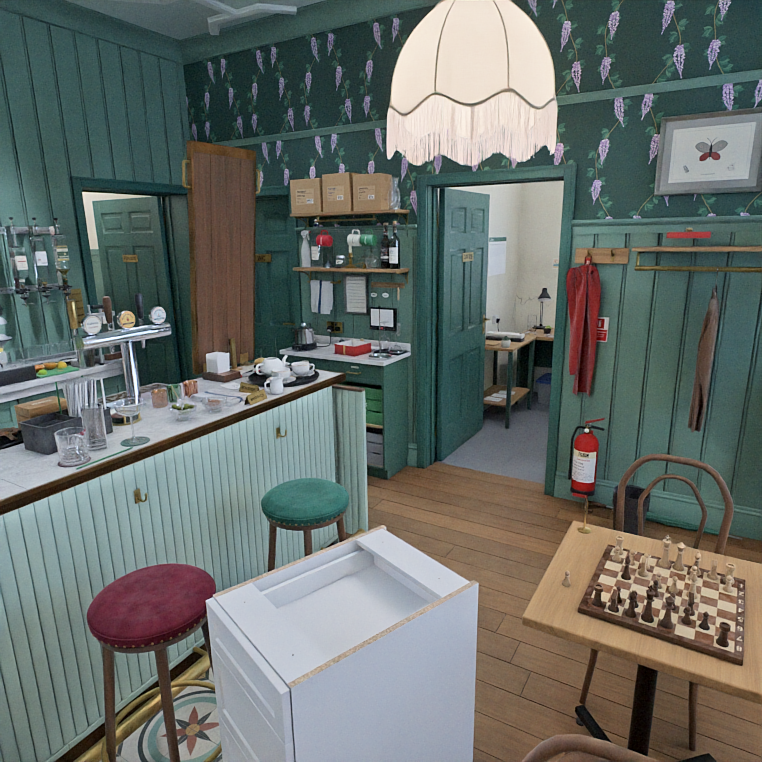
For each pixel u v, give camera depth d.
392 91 1.776
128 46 4.212
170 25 4.146
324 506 2.105
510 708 2.120
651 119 3.070
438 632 1.412
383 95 3.825
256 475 2.492
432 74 1.627
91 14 3.875
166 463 2.061
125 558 1.956
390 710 1.352
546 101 1.684
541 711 2.105
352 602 1.552
